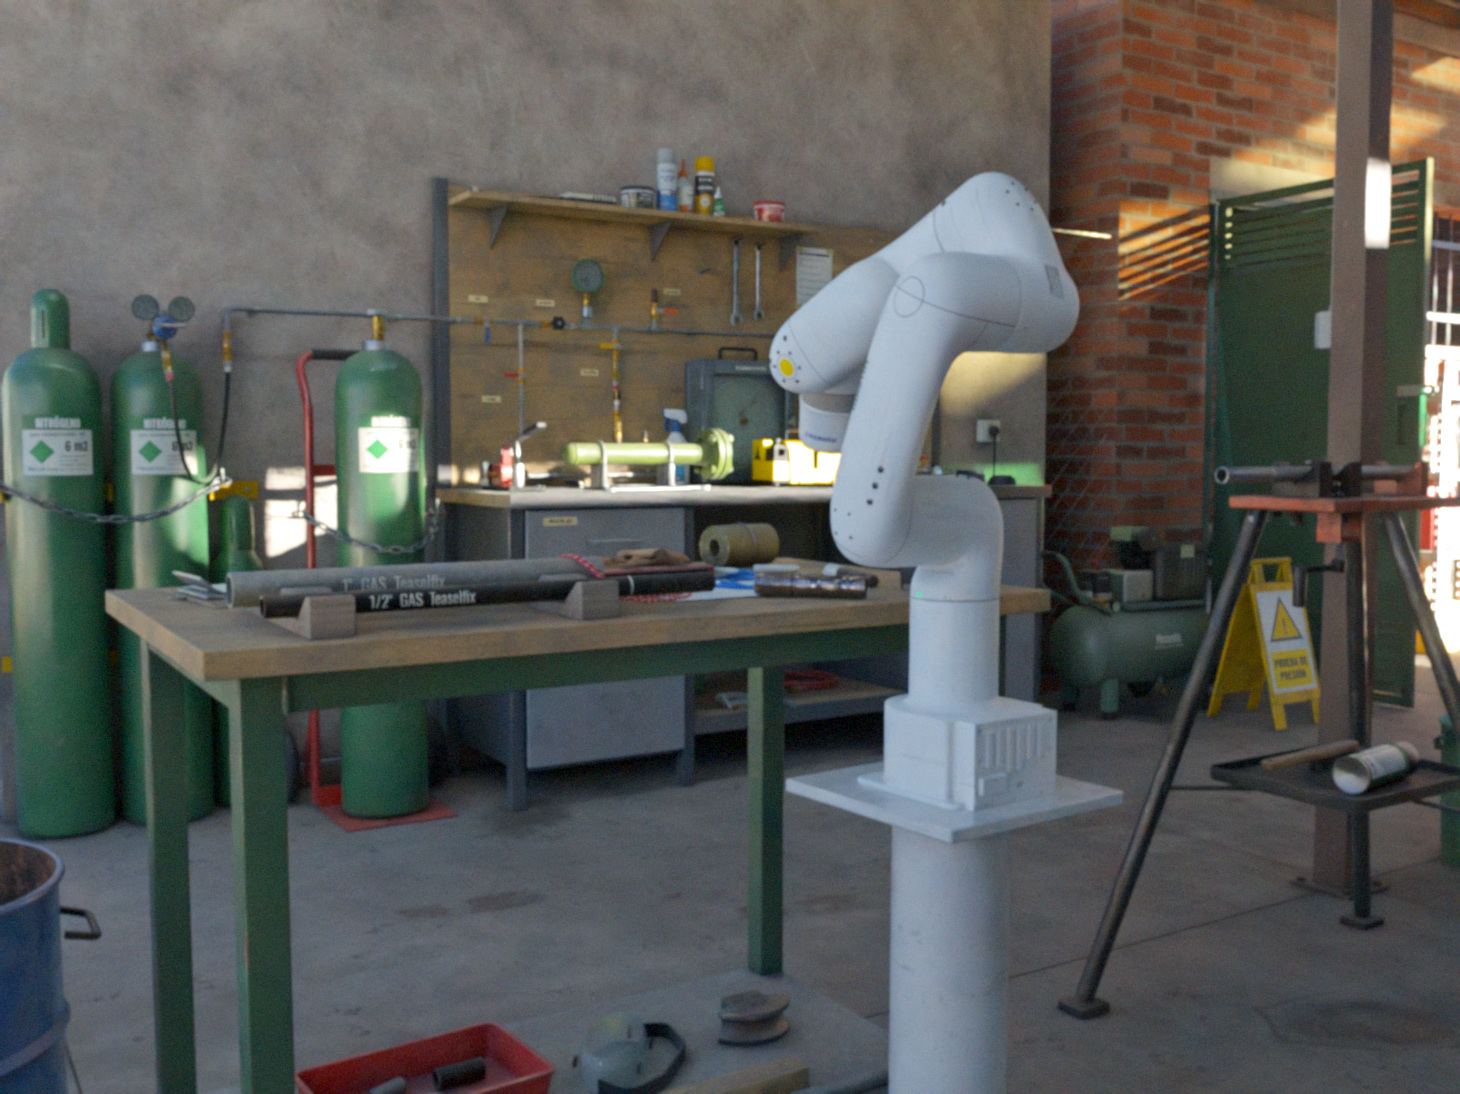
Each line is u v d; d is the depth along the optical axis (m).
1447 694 2.245
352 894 3.046
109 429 3.670
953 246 1.190
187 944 1.618
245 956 1.193
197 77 3.732
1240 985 2.536
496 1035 1.760
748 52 4.652
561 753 3.789
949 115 5.130
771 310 4.726
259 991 1.199
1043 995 2.493
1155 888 3.100
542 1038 1.840
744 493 4.036
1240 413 5.870
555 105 4.293
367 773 3.623
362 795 3.630
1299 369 5.587
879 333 1.125
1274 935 2.797
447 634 1.236
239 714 1.177
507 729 3.749
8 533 3.423
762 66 4.685
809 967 2.629
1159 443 5.843
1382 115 2.959
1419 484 2.456
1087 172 5.775
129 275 3.673
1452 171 6.876
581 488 4.128
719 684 4.598
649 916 2.913
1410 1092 2.106
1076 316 1.160
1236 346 5.878
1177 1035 2.320
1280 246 5.655
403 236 4.064
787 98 4.746
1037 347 1.159
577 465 4.374
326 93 3.918
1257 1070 2.186
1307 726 4.907
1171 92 5.756
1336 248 3.014
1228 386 5.925
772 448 4.286
